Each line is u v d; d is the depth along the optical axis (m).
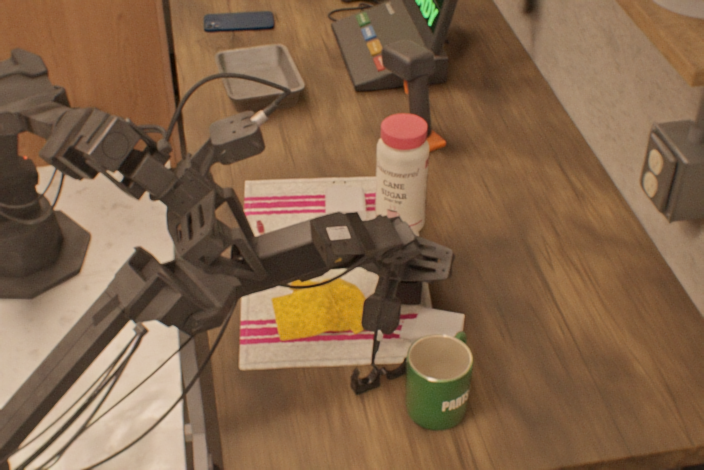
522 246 1.570
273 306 1.445
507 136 1.806
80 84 2.510
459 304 1.470
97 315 1.067
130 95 2.606
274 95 1.839
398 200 1.532
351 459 1.255
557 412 1.312
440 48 1.897
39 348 1.410
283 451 1.266
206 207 0.992
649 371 1.366
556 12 1.877
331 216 1.248
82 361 1.058
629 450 1.264
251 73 1.979
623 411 1.312
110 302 1.066
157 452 1.269
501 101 1.897
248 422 1.302
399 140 1.470
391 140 1.476
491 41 2.075
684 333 1.422
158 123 2.700
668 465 1.284
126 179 1.004
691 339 1.413
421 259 1.479
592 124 1.773
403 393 1.339
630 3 1.080
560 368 1.372
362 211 1.592
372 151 1.772
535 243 1.576
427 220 1.622
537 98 1.904
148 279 1.086
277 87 0.970
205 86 1.945
